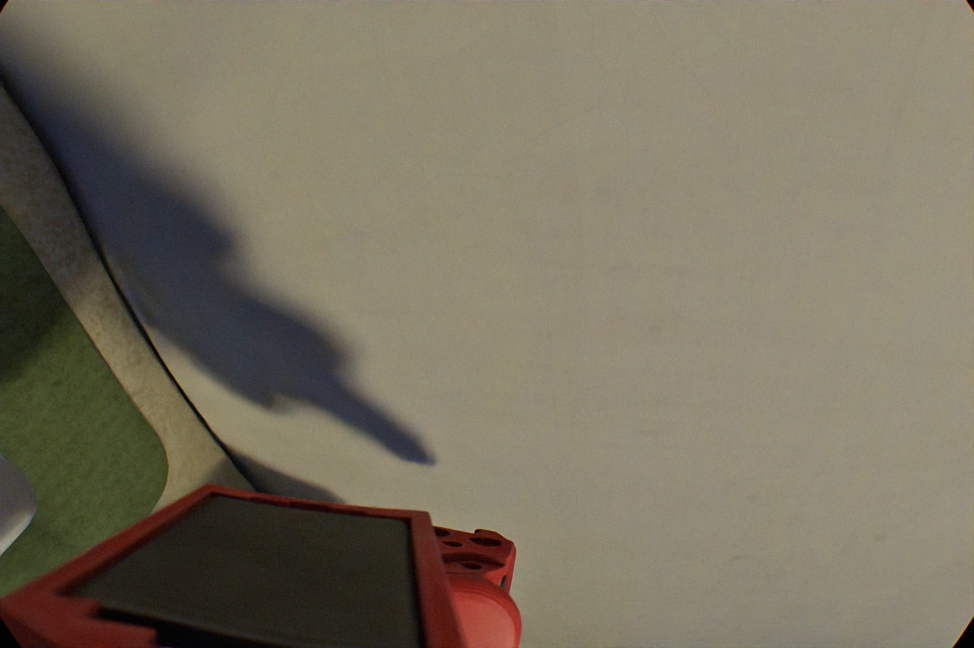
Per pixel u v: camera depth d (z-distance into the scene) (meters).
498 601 0.063
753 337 0.114
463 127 0.101
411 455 0.192
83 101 0.121
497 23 0.085
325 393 0.181
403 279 0.134
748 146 0.086
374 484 0.220
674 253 0.107
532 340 0.135
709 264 0.105
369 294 0.141
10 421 0.123
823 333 0.106
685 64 0.080
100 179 0.143
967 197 0.072
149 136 0.124
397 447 0.191
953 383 0.100
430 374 0.156
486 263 0.123
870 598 0.194
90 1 0.096
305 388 0.183
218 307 0.168
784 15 0.066
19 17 0.105
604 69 0.085
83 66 0.111
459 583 0.064
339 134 0.110
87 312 0.159
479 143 0.103
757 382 0.122
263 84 0.105
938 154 0.069
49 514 0.133
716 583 0.208
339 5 0.088
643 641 0.300
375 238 0.127
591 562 0.217
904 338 0.098
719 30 0.073
